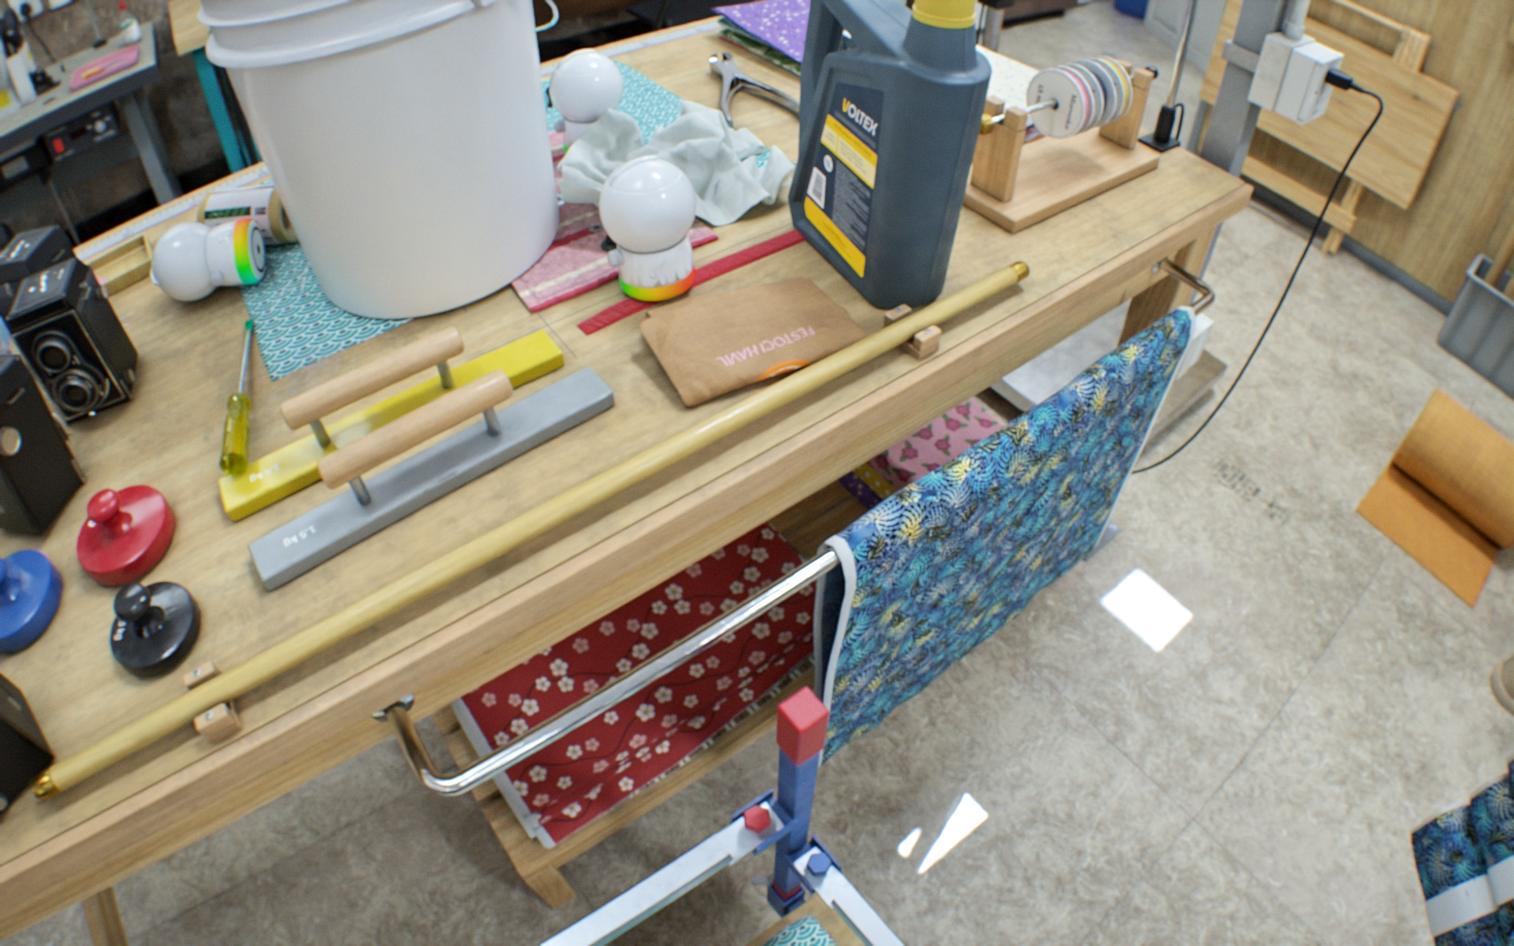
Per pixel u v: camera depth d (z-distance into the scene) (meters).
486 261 0.729
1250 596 1.451
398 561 0.550
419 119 0.602
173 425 0.641
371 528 0.560
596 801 0.994
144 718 0.424
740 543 1.234
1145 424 0.974
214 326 0.739
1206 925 1.032
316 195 0.631
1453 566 1.470
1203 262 1.107
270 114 0.575
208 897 1.025
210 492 0.589
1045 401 0.784
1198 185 0.941
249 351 0.710
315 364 0.695
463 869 1.111
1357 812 1.128
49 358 0.575
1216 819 1.152
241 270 0.746
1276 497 1.624
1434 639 1.351
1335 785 1.168
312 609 0.519
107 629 0.493
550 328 0.727
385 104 0.579
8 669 0.459
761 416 0.631
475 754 1.058
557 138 0.982
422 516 0.578
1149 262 0.857
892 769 1.244
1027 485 0.809
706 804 1.203
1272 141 2.398
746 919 1.078
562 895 1.059
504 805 1.009
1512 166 1.745
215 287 0.764
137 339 0.729
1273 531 1.560
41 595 0.483
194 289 0.736
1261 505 1.609
